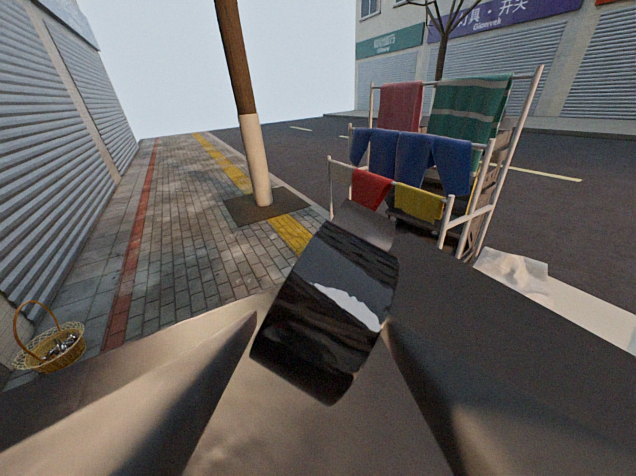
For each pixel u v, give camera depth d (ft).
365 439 1.101
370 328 0.347
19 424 1.249
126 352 1.573
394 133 4.065
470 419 0.183
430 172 6.094
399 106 4.454
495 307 1.685
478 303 1.725
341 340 0.346
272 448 1.095
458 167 3.258
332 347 0.347
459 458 0.184
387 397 1.244
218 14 7.570
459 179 3.292
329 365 0.350
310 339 0.352
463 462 0.179
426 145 3.590
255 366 1.433
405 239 2.501
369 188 4.171
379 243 0.588
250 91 8.694
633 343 2.507
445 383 0.223
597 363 1.319
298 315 0.354
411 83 4.130
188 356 0.272
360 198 4.484
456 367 0.246
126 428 0.171
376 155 4.536
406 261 2.189
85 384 1.408
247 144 9.447
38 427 1.232
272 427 1.165
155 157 22.510
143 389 0.214
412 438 1.093
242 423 1.187
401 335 0.327
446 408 0.204
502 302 1.719
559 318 1.576
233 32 7.756
